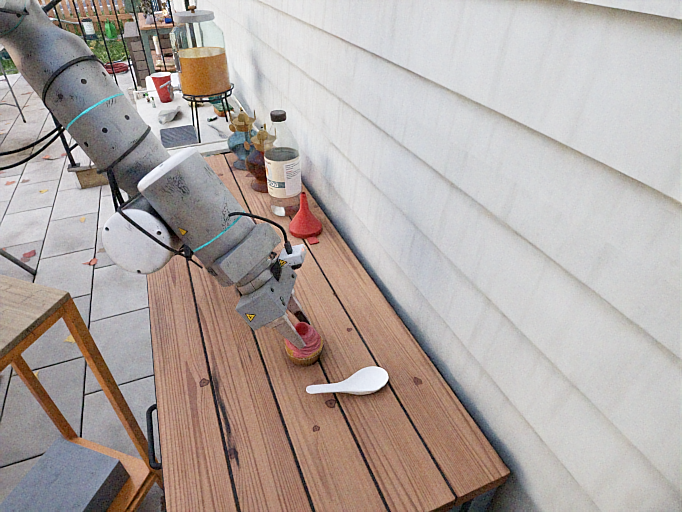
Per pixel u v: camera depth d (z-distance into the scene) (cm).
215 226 58.7
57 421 133.4
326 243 99.9
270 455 59.4
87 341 97.0
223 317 81.0
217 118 179.6
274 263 65.1
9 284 91.7
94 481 119.1
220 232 59.1
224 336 77.2
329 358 73.1
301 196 98.6
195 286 88.1
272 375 70.3
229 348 74.9
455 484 56.0
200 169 58.1
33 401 168.7
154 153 67.4
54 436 156.7
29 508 112.9
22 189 312.6
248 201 115.8
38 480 119.1
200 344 75.7
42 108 462.5
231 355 73.7
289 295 66.8
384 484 56.1
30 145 65.8
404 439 61.2
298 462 58.9
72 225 272.3
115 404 110.6
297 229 101.2
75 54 60.8
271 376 70.2
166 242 60.1
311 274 91.0
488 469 57.5
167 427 62.8
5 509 112.6
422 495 55.0
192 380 69.6
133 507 124.6
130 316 206.9
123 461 134.1
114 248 60.3
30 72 59.6
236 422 63.5
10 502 114.1
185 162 56.6
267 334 77.5
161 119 168.7
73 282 227.3
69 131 64.0
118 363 184.1
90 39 780.7
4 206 292.9
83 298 217.2
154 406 77.6
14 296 88.6
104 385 105.7
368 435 61.8
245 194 118.9
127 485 128.1
